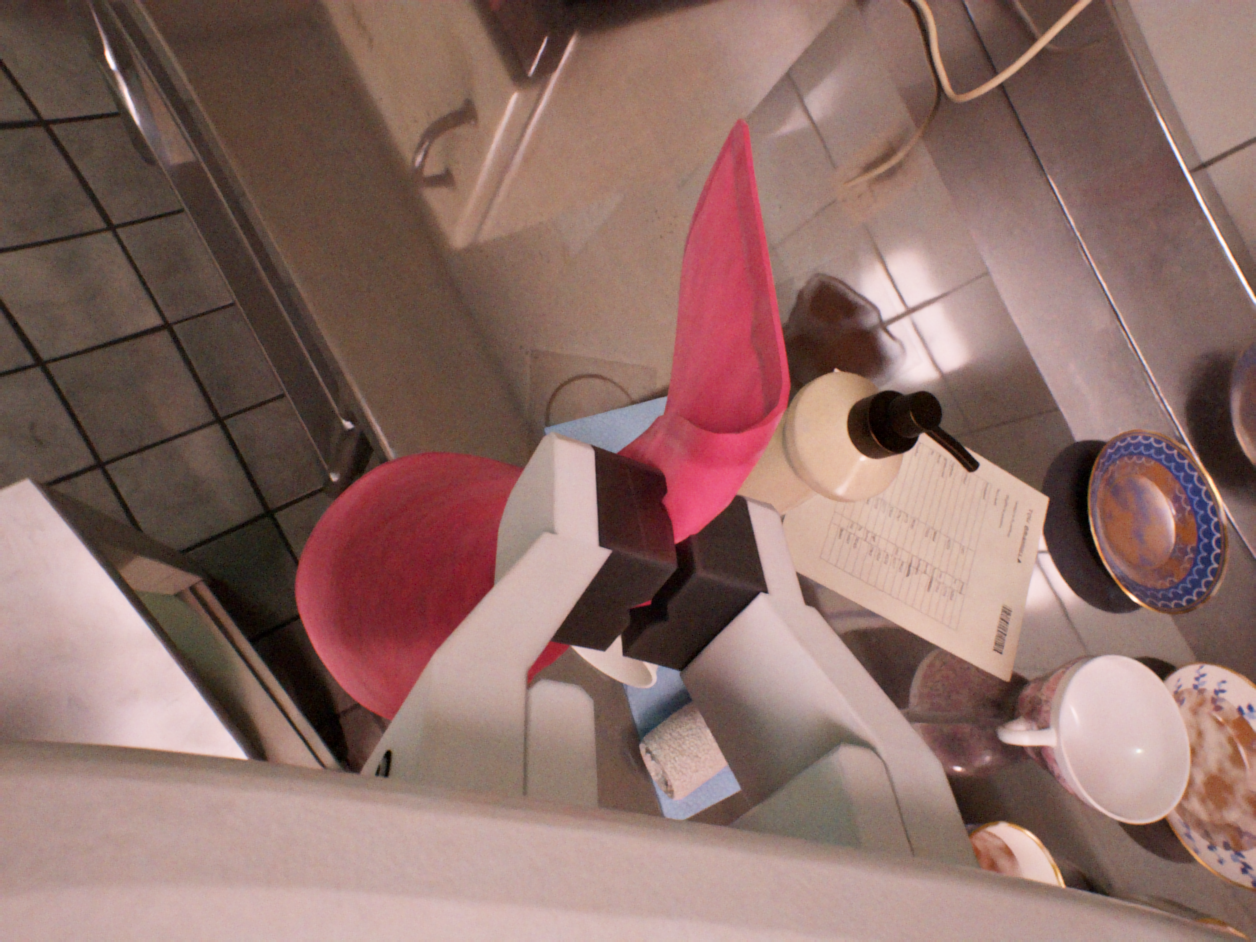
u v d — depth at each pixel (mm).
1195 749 622
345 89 468
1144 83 609
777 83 595
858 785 74
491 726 60
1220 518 661
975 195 654
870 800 73
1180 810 599
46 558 441
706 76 571
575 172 517
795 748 86
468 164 489
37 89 1186
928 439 589
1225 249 612
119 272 1175
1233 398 649
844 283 585
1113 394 673
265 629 1163
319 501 1220
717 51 579
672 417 100
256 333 1016
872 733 79
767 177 576
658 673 473
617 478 89
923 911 59
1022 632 590
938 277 622
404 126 478
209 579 1104
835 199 597
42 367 1122
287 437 1220
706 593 88
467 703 60
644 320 517
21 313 1124
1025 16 651
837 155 605
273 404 1221
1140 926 69
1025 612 594
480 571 132
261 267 730
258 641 1157
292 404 1017
